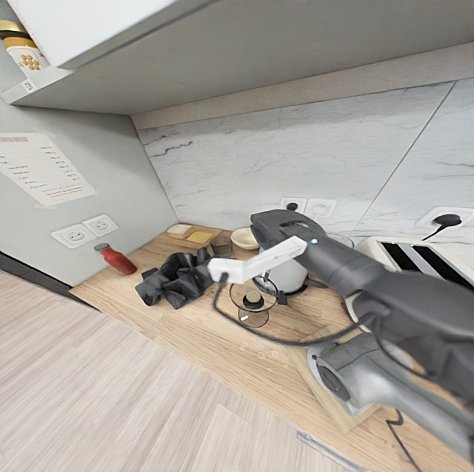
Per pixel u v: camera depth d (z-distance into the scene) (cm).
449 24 19.0
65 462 67.2
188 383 86.6
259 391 28.2
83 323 121.6
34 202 41.0
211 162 55.1
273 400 27.1
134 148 58.8
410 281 12.9
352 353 22.3
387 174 38.7
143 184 65.9
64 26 17.6
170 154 59.3
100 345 106.9
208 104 43.2
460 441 13.1
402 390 17.2
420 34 20.6
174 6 13.7
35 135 38.0
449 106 28.2
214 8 14.0
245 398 79.9
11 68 32.0
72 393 86.4
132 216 65.6
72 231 48.7
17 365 100.1
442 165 33.9
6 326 124.1
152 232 76.9
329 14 15.8
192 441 69.5
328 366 21.8
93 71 23.1
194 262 56.0
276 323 38.4
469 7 16.5
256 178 52.9
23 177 38.2
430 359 11.2
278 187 52.3
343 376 20.0
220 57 22.1
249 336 36.3
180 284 43.5
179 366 93.5
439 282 12.7
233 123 43.5
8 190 36.9
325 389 26.6
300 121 37.7
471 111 27.7
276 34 18.2
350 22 17.2
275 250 17.7
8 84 32.2
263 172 50.5
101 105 40.1
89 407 81.2
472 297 11.5
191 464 64.5
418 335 11.6
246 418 74.2
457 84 26.4
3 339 115.3
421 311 10.9
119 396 84.0
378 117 32.4
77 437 72.9
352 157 38.9
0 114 33.4
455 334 9.9
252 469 62.6
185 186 68.7
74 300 55.9
